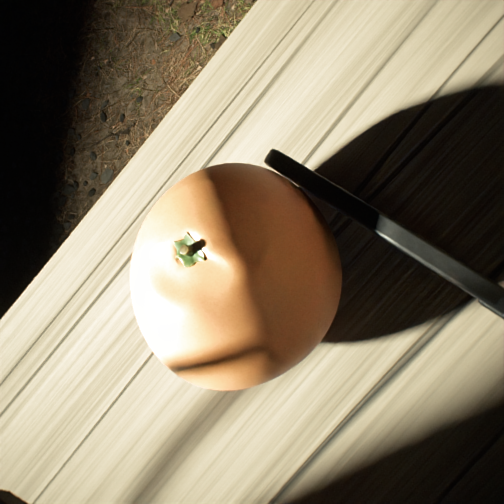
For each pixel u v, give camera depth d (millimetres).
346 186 176
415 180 167
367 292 166
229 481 171
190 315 133
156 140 213
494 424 145
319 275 140
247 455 170
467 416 148
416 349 157
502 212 155
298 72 192
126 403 192
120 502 185
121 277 205
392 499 152
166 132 211
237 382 144
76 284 213
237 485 170
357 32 186
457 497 146
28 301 222
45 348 213
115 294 204
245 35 206
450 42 172
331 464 160
